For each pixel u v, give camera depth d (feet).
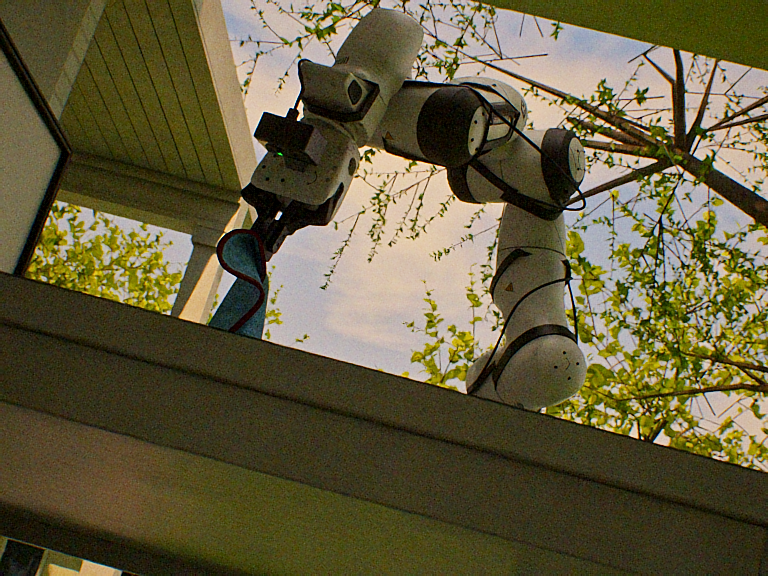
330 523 4.087
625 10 12.571
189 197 18.559
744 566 2.303
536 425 2.359
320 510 3.847
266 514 4.337
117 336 2.416
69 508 6.473
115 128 17.416
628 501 2.343
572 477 2.358
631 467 2.332
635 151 33.952
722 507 2.307
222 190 18.493
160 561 8.190
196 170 18.104
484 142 4.906
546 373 5.733
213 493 4.177
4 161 8.342
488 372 6.072
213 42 14.698
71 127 17.834
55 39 10.169
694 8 12.221
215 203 18.528
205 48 14.424
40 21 9.781
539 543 2.316
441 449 2.376
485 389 6.103
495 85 5.654
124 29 14.453
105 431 2.410
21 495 6.521
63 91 10.630
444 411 2.368
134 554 8.205
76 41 10.629
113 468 4.275
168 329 2.421
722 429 97.429
